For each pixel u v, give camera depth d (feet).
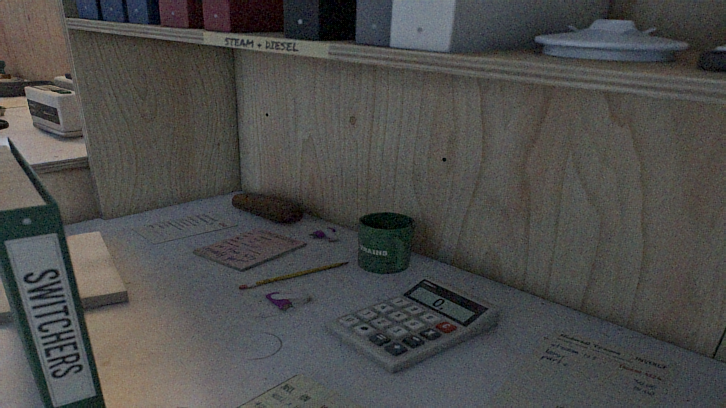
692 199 2.163
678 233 2.238
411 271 2.978
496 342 2.374
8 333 2.329
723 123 2.011
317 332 2.405
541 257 2.684
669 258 2.294
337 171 3.409
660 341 2.419
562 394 2.061
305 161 3.572
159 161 3.609
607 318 2.566
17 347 2.240
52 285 1.521
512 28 1.713
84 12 2.832
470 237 2.920
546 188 2.546
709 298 2.245
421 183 3.013
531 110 2.467
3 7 5.899
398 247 2.750
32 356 1.582
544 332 2.458
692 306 2.299
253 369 2.152
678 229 2.233
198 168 3.824
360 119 3.144
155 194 3.680
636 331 2.495
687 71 1.286
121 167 3.453
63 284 1.536
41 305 1.529
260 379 2.097
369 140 3.153
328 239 3.334
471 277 2.933
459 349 2.318
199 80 3.581
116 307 2.547
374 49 1.687
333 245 3.263
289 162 3.679
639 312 2.456
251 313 2.534
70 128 3.703
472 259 2.961
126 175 3.495
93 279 2.660
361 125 3.154
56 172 3.315
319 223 3.578
